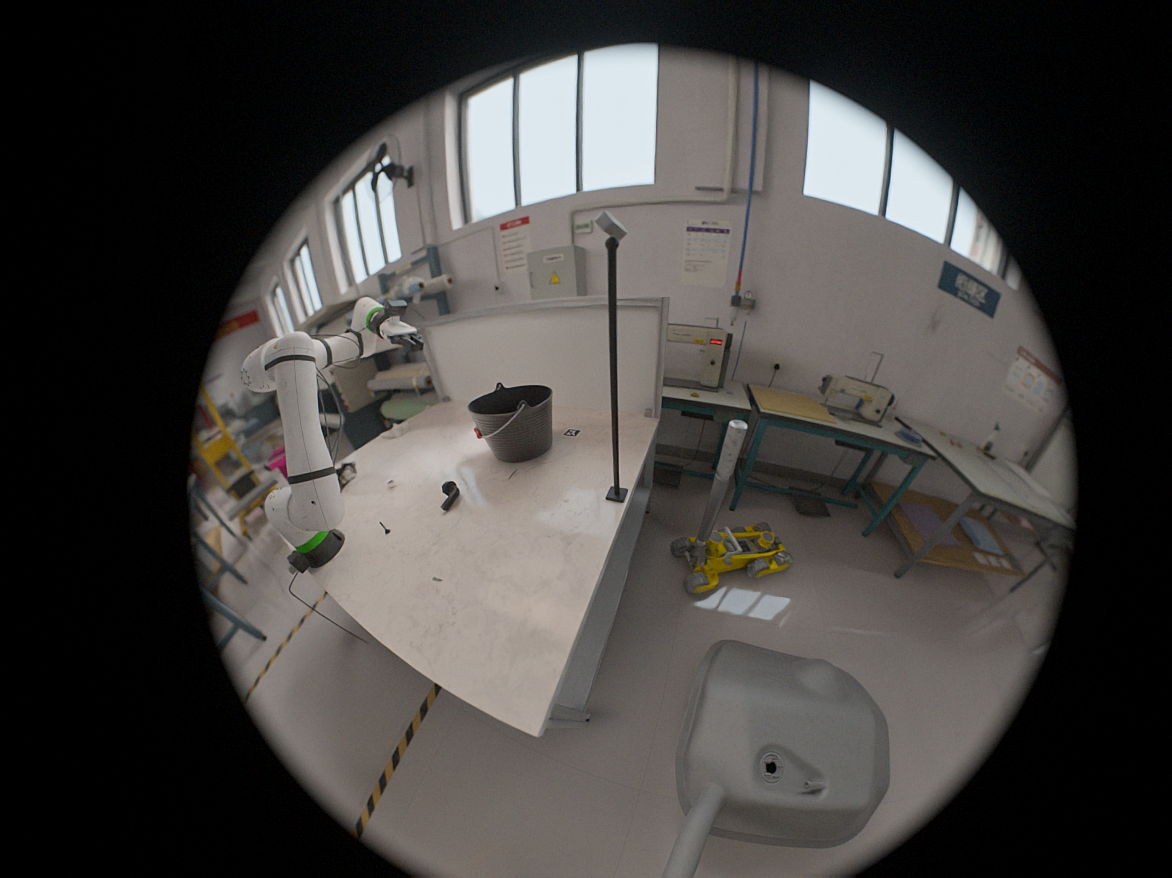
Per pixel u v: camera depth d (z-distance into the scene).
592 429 1.138
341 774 0.387
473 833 0.406
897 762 0.493
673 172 0.953
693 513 1.699
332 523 0.431
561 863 0.378
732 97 0.515
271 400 3.693
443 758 0.592
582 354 1.159
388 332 0.579
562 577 0.547
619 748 0.712
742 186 0.888
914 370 1.183
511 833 0.436
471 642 0.416
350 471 0.792
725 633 1.067
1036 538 1.202
